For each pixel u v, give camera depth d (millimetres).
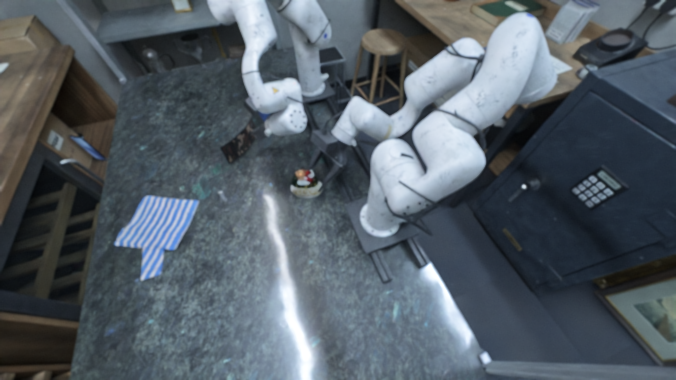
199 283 723
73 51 1217
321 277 729
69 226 1242
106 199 886
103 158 1318
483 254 1529
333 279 726
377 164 552
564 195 1028
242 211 854
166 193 898
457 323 660
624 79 805
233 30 1743
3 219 731
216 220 836
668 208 752
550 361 1228
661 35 1025
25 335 769
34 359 931
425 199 471
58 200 1007
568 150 964
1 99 969
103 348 636
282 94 679
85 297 705
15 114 919
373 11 1922
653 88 778
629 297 1270
